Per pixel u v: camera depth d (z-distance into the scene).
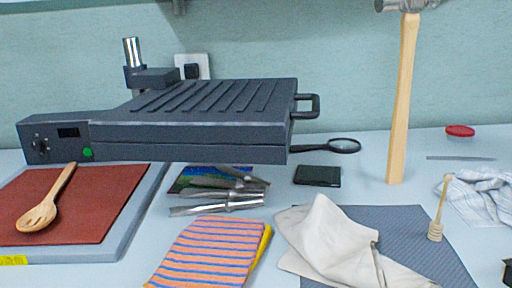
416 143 0.889
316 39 0.917
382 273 0.443
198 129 0.508
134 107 0.589
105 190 0.701
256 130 0.491
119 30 0.919
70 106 0.998
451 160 0.787
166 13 0.901
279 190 0.708
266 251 0.537
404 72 0.621
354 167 0.785
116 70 0.958
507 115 0.981
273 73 0.951
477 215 0.586
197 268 0.480
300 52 0.930
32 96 0.989
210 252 0.510
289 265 0.498
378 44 0.919
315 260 0.479
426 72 0.942
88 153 0.837
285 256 0.517
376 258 0.476
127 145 0.542
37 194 0.702
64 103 0.995
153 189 0.731
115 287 0.487
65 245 0.550
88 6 0.898
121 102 0.990
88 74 0.963
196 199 0.696
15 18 0.912
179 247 0.522
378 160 0.811
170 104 0.610
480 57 0.925
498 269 0.472
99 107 0.997
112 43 0.931
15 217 0.624
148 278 0.500
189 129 0.511
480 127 0.965
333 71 0.947
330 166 0.779
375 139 0.931
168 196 0.714
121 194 0.681
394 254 0.511
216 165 0.794
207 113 0.544
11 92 0.986
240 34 0.916
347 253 0.502
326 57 0.933
